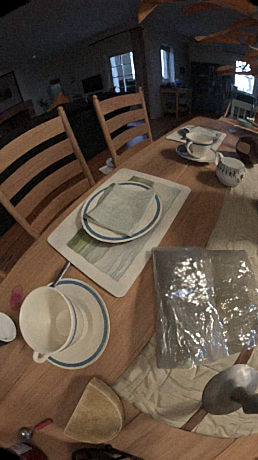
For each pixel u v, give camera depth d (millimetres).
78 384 135
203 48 2131
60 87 3998
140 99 681
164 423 90
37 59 1670
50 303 188
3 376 115
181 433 72
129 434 78
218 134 565
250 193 321
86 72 2716
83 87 3152
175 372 143
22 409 77
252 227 262
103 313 188
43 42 930
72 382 136
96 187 381
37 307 169
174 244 262
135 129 776
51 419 80
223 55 2026
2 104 1891
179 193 330
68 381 137
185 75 3182
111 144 656
